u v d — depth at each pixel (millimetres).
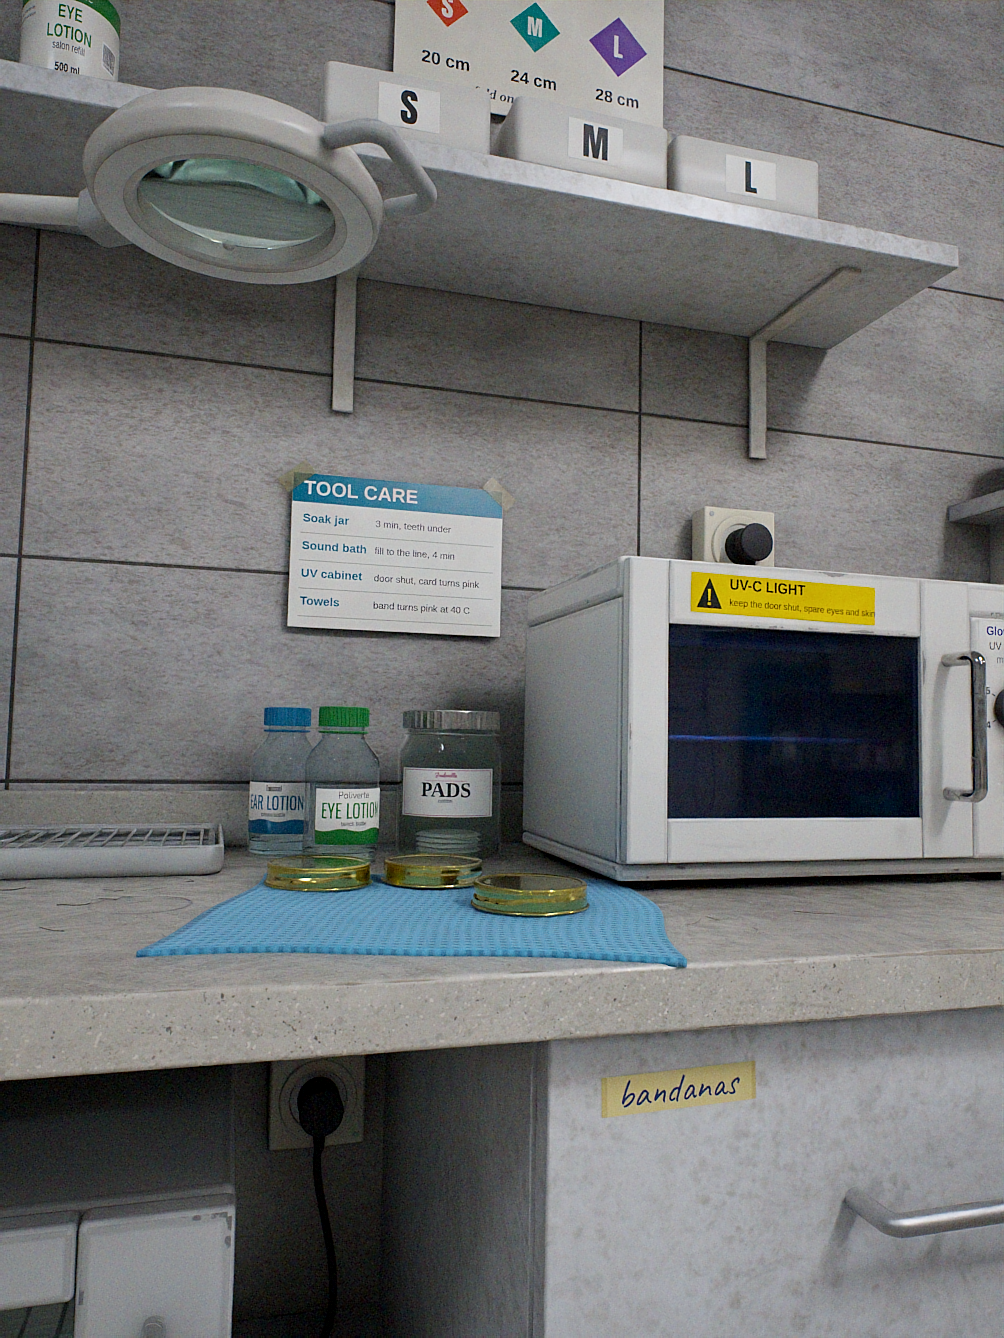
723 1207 469
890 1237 494
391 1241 815
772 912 580
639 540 1000
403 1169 775
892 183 1121
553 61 997
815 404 1072
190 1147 506
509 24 986
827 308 973
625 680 636
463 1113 593
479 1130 555
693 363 1032
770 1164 478
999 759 714
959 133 1154
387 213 550
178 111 464
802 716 920
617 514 995
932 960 482
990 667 716
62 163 749
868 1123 495
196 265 600
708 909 585
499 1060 521
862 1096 495
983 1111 515
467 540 938
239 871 702
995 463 1137
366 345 931
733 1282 468
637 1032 435
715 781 889
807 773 908
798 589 671
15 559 831
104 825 810
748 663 907
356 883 619
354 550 906
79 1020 371
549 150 781
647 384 1014
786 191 848
